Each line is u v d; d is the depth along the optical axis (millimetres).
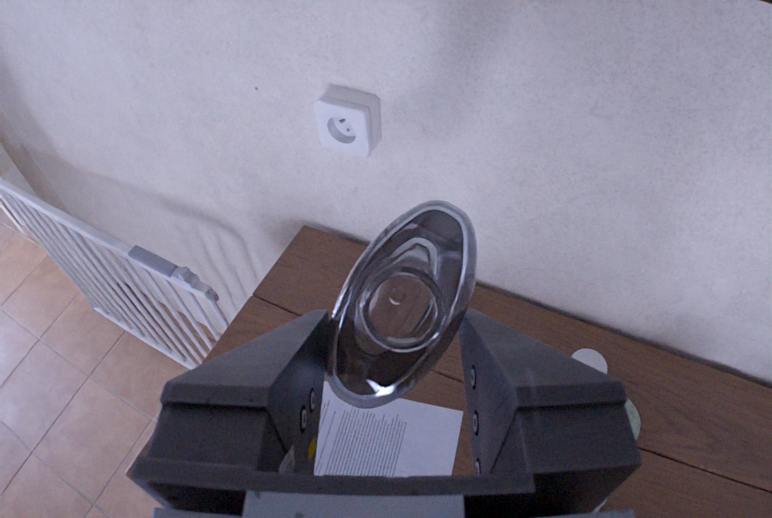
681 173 428
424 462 540
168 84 687
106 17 628
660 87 378
